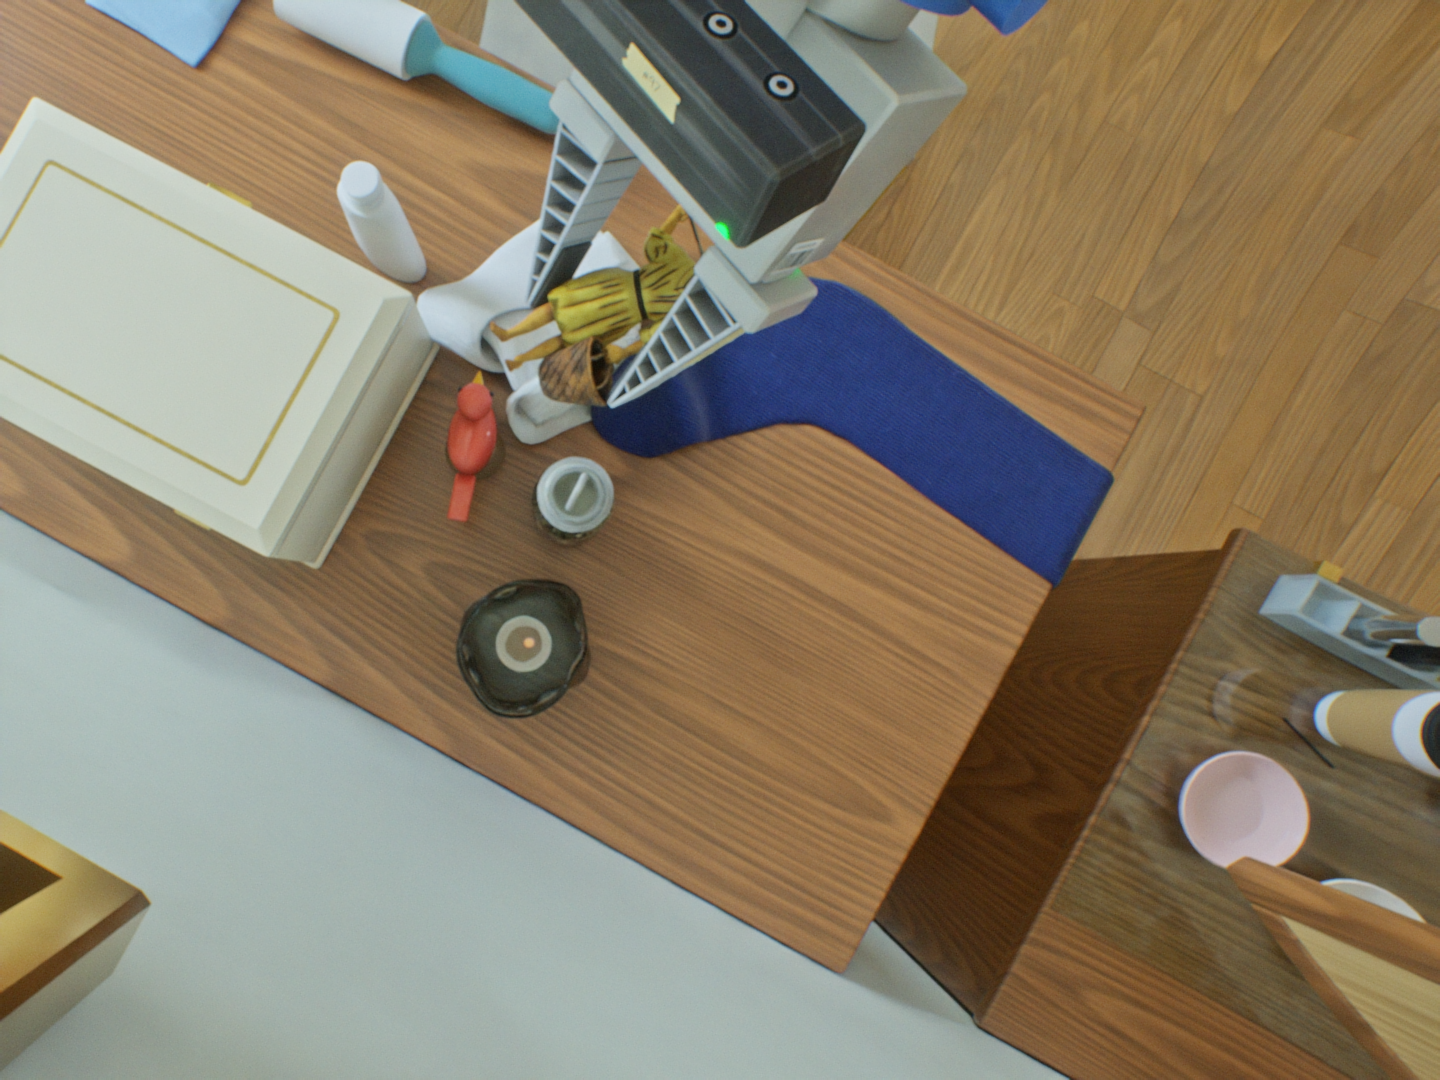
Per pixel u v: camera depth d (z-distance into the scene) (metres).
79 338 0.579
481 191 0.718
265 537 0.577
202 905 0.305
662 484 0.708
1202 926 0.778
